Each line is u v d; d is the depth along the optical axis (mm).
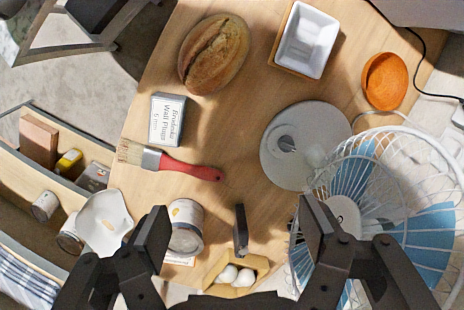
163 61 356
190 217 441
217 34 280
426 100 400
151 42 1072
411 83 406
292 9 291
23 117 972
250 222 546
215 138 434
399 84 372
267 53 366
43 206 728
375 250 75
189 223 424
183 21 327
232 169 469
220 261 588
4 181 762
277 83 393
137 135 415
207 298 65
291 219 555
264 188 500
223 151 448
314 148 411
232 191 496
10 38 311
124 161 418
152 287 62
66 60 1029
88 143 1181
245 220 458
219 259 600
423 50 367
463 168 255
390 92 390
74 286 62
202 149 442
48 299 434
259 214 535
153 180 466
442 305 94
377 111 428
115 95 1185
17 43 325
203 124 418
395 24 318
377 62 368
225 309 60
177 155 443
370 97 394
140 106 389
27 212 868
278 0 321
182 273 633
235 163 463
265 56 369
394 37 355
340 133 425
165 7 989
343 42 361
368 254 78
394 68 363
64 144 1162
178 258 520
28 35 333
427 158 336
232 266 587
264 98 405
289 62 338
